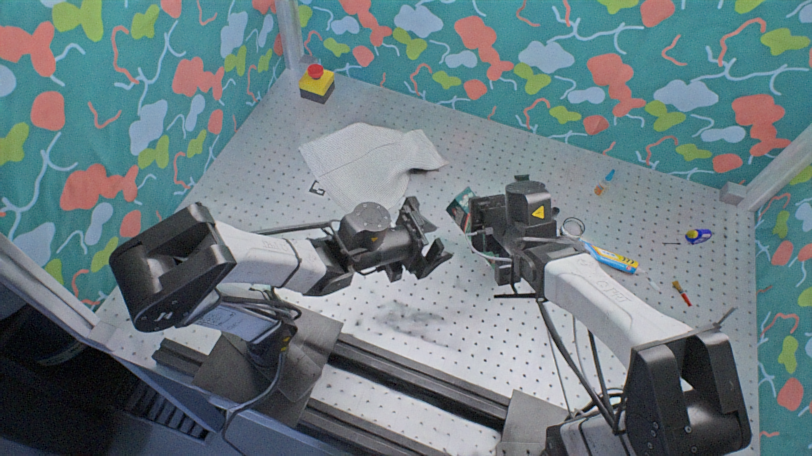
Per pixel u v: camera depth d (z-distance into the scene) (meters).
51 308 0.807
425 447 0.834
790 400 0.869
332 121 1.275
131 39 0.832
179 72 0.969
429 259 0.831
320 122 1.271
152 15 0.858
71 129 0.778
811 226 0.971
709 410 0.482
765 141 1.083
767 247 1.090
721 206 1.196
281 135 1.240
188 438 1.605
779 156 1.090
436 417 0.899
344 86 1.347
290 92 1.323
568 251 0.671
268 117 1.270
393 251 0.806
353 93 1.334
